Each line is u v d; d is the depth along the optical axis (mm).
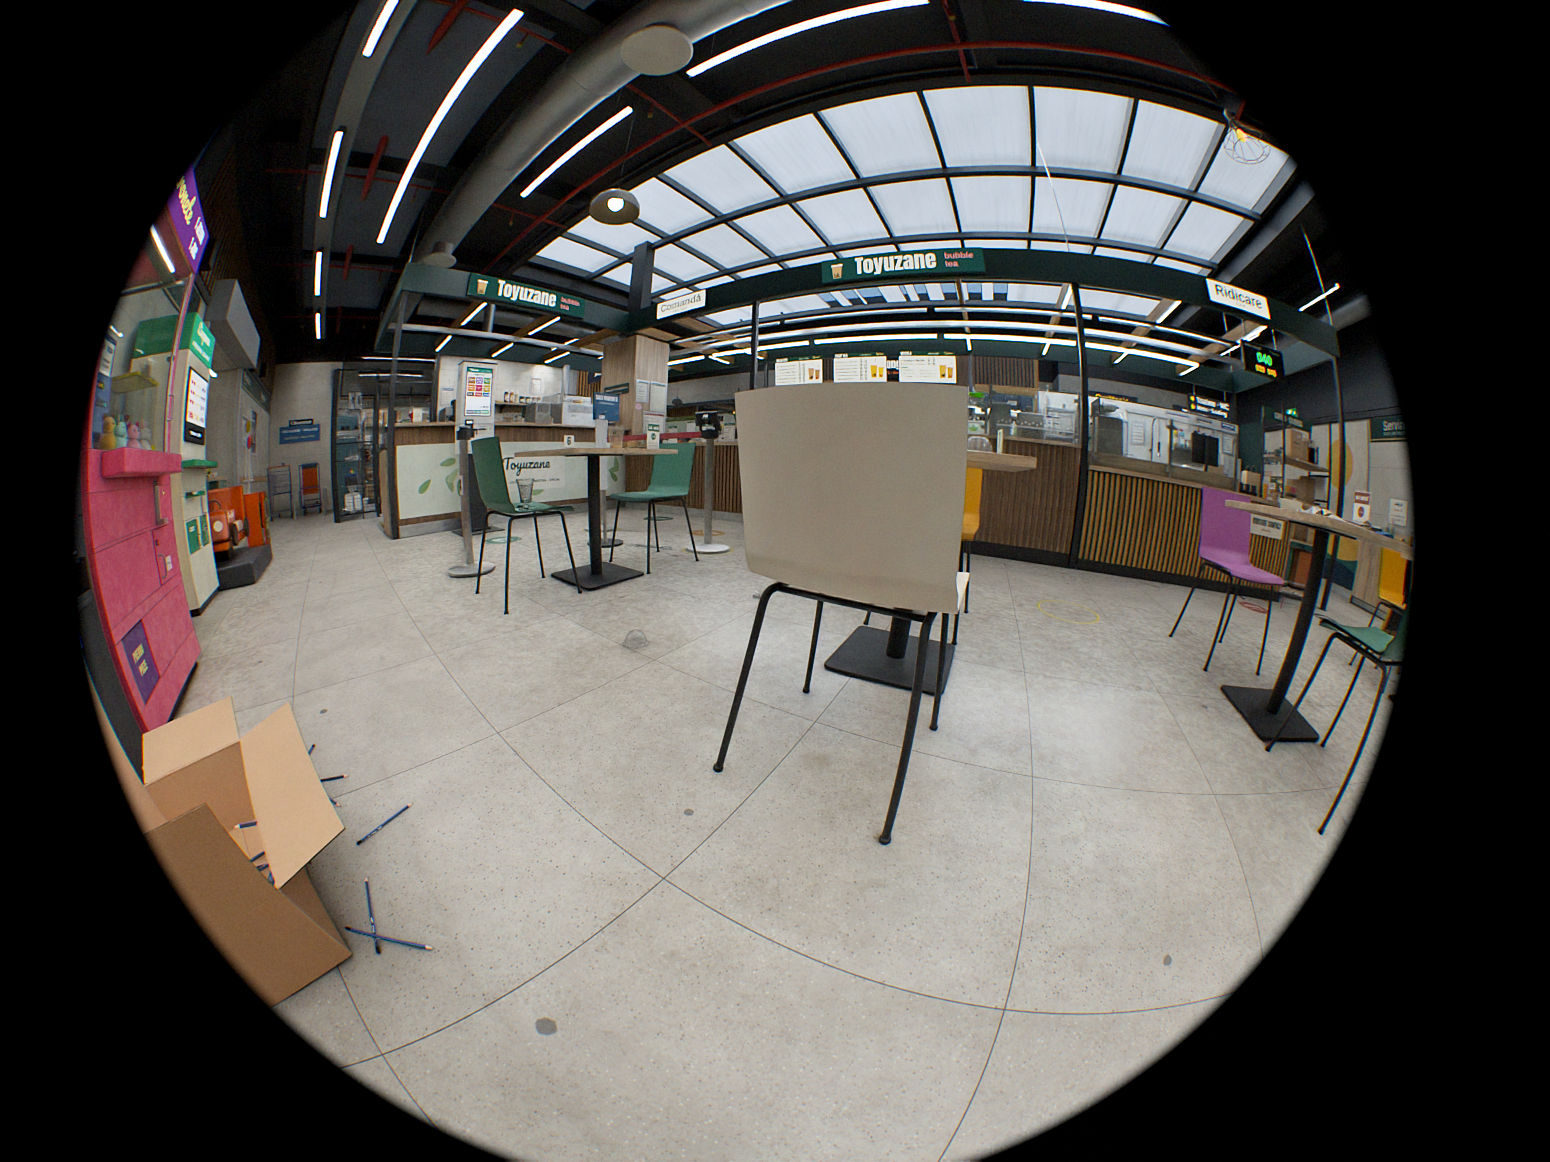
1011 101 1512
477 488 3404
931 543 544
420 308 4564
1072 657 1229
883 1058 168
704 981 318
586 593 1954
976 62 1069
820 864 548
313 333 4195
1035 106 1435
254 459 3028
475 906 358
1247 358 1247
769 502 680
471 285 3018
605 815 640
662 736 920
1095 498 2475
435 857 422
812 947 378
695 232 4782
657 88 1971
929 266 2815
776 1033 231
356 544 2669
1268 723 411
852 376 5970
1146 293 1778
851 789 742
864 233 4819
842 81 1828
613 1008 251
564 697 1042
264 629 923
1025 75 960
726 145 2912
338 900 224
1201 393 4348
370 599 1522
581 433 4814
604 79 1265
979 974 266
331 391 4966
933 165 2900
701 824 646
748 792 742
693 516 4835
